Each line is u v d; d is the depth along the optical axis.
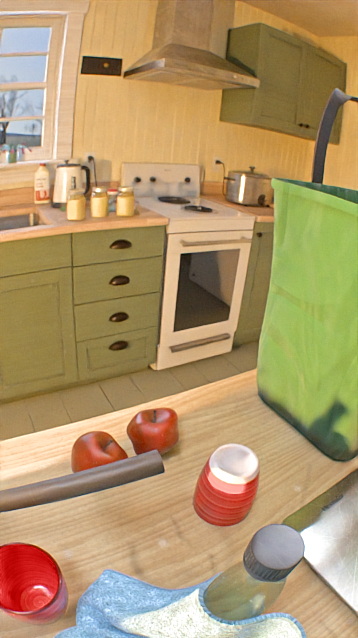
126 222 1.511
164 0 1.432
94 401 1.859
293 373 0.477
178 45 1.499
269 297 0.481
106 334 1.769
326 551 0.327
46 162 1.717
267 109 1.895
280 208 0.403
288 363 0.478
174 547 0.350
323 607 0.278
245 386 0.615
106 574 0.301
